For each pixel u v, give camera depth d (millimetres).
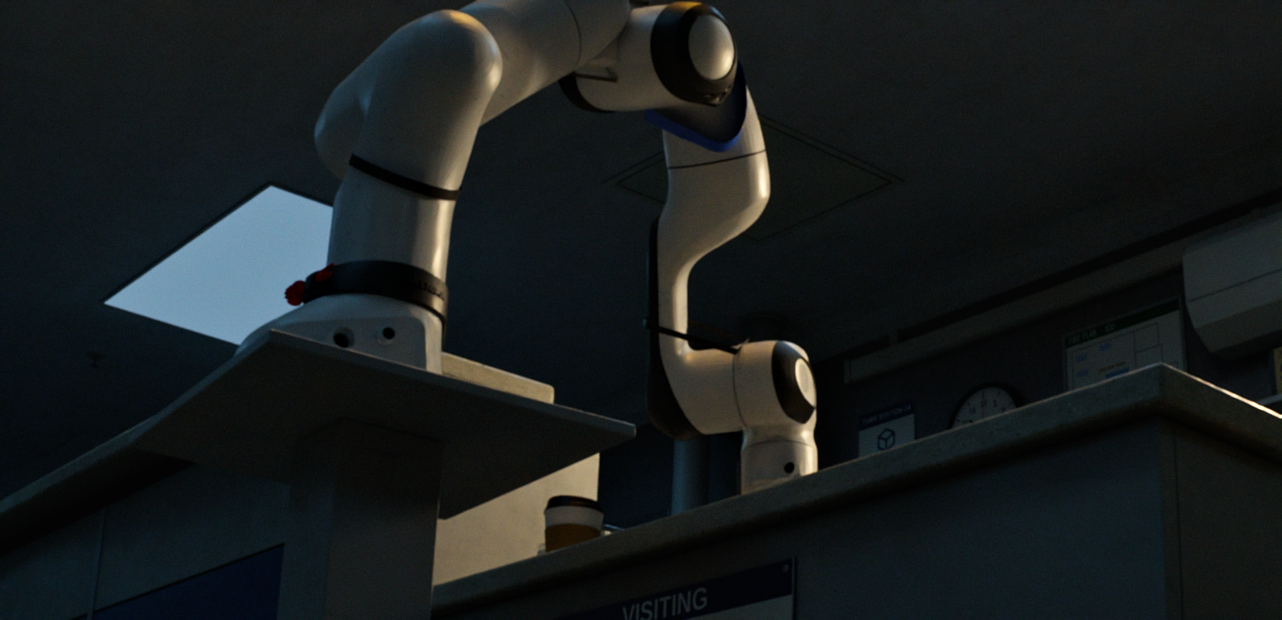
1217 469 1329
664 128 1994
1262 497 1361
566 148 5011
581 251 5631
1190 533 1283
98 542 2839
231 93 4795
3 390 7103
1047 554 1343
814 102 4708
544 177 5179
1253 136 4720
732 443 6326
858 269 5655
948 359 5610
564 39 1820
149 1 4374
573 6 1831
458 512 1806
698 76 1883
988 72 4514
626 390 6704
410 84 1646
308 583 1530
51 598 2953
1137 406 1290
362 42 4530
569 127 4899
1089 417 1322
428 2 4345
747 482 2093
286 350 1418
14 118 4960
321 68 4657
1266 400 4268
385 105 1659
